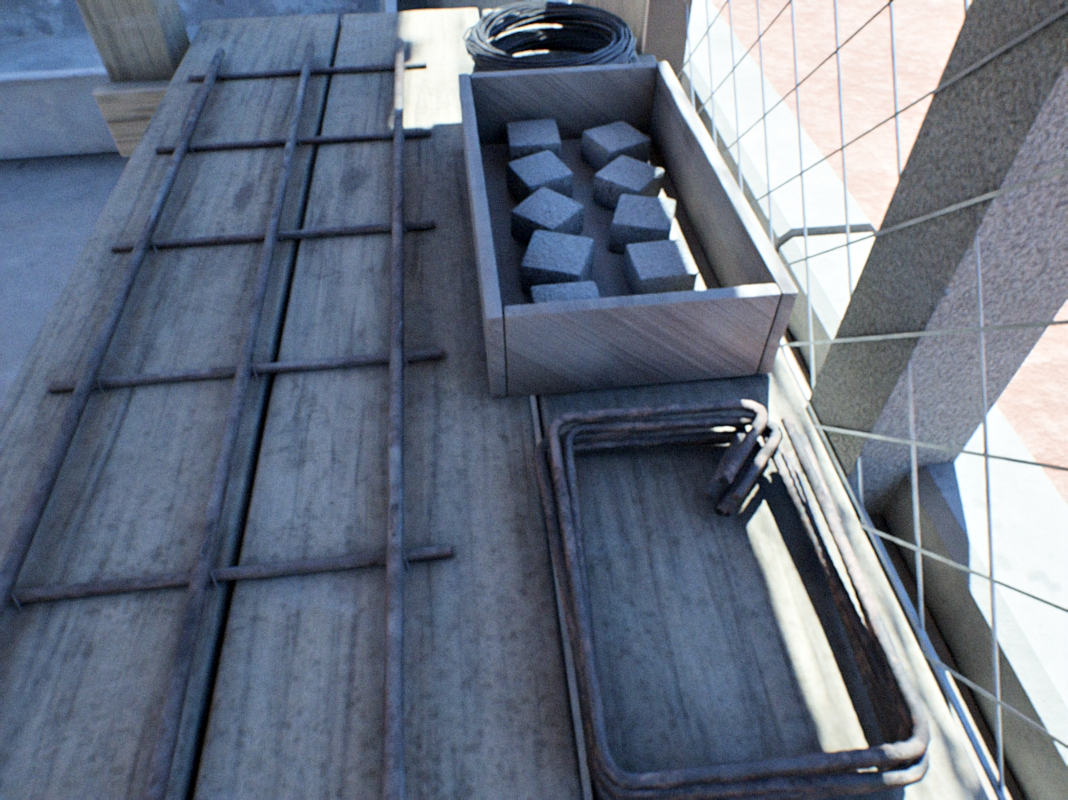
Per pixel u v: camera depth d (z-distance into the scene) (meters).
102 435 0.387
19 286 0.890
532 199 0.484
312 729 0.285
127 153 0.768
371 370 0.418
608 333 0.375
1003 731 0.518
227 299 0.462
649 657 0.306
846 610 0.299
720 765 0.247
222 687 0.297
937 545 0.578
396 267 0.461
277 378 0.415
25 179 1.057
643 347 0.386
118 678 0.299
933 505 0.587
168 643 0.309
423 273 0.478
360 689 0.295
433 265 0.484
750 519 0.351
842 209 0.845
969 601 0.544
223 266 0.485
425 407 0.399
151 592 0.325
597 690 0.264
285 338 0.437
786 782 0.249
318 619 0.316
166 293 0.467
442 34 0.743
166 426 0.391
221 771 0.275
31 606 0.321
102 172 1.068
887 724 0.276
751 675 0.300
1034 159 0.396
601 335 0.376
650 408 0.356
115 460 0.376
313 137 0.591
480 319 0.447
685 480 0.367
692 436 0.368
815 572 0.332
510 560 0.334
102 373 0.418
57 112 1.030
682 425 0.358
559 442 0.345
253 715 0.289
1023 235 0.434
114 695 0.294
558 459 0.336
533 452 0.377
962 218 0.440
